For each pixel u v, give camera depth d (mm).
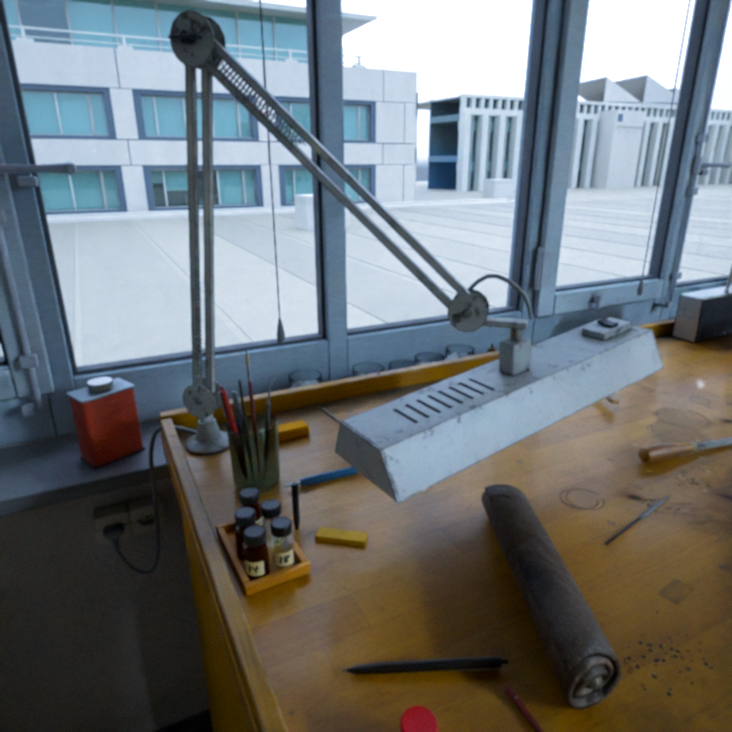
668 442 855
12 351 948
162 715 1361
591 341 739
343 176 650
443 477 569
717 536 640
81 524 1121
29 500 868
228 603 507
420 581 572
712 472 772
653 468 782
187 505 662
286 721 429
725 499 710
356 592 558
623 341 729
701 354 1244
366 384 1026
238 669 463
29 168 853
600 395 693
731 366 1171
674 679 464
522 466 788
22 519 1066
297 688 456
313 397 984
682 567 592
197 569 817
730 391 1044
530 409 636
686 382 1087
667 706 441
